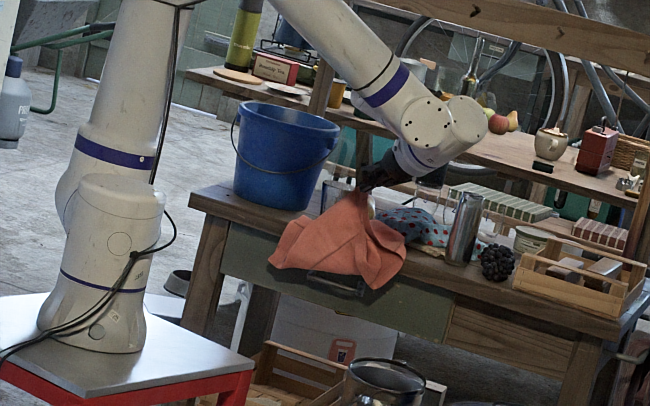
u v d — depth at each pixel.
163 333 3.334
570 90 8.140
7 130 7.347
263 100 5.380
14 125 7.357
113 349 3.136
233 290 6.054
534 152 5.538
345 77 3.227
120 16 3.245
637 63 3.962
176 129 8.813
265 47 5.923
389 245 3.666
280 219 3.718
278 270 3.769
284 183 3.792
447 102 3.413
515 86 8.869
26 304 3.302
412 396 3.926
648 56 3.927
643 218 3.914
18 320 3.194
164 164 7.883
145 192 3.139
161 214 3.156
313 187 3.854
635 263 3.787
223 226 3.801
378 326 4.500
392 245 3.664
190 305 3.847
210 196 3.771
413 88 3.241
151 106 3.256
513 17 4.037
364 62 3.196
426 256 3.712
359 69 3.201
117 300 3.134
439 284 3.624
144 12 3.210
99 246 3.105
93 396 2.935
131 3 3.222
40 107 8.497
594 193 5.094
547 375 3.628
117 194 3.089
